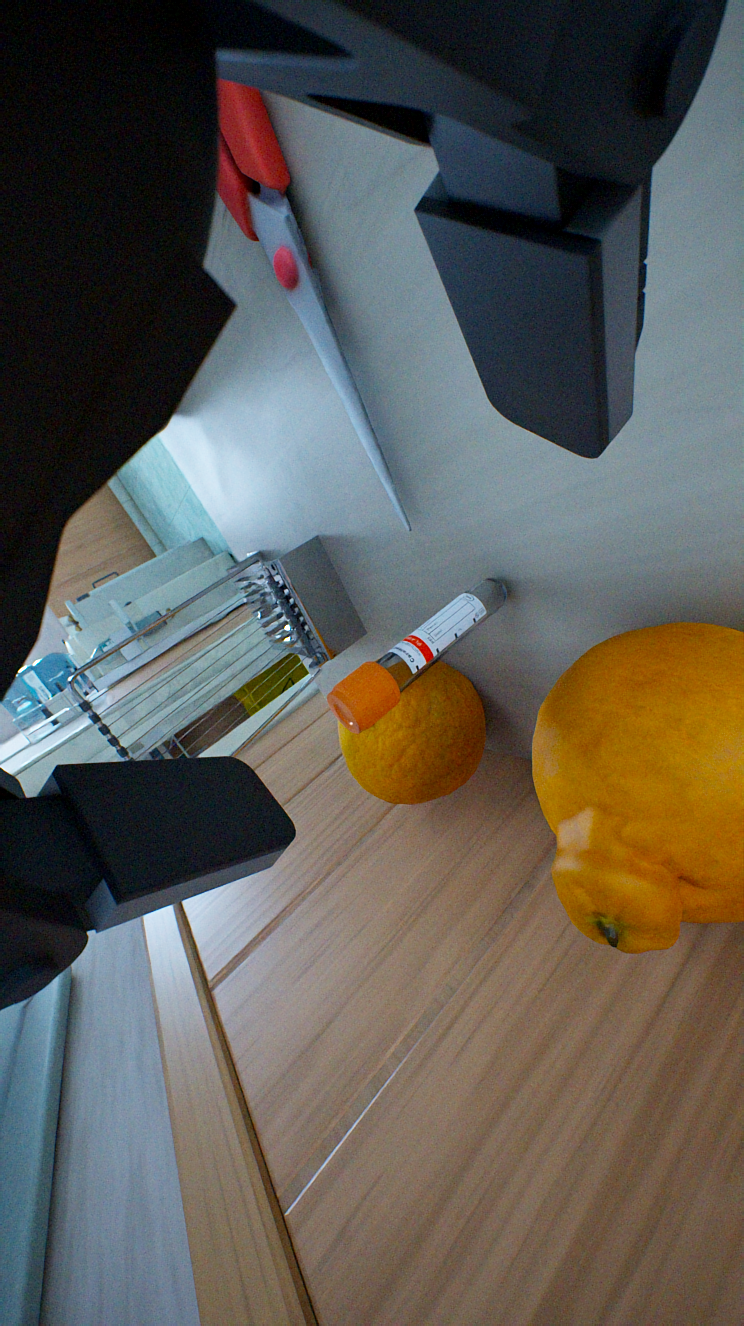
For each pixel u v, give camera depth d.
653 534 0.127
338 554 0.259
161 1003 0.225
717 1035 0.118
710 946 0.135
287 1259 0.122
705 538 0.118
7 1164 0.190
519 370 0.066
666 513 0.121
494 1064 0.137
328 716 0.457
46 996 0.280
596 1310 0.093
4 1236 0.164
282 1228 0.129
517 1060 0.135
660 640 0.109
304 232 0.155
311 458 0.226
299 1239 0.126
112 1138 0.190
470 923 0.181
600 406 0.061
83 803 0.064
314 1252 0.122
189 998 0.219
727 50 0.075
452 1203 0.117
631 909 0.094
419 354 0.149
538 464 0.140
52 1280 0.156
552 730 0.119
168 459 2.779
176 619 2.728
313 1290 0.116
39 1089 0.217
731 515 0.111
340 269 0.153
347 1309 0.110
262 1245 0.126
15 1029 0.267
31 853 0.056
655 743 0.096
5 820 0.057
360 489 0.211
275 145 0.142
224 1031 0.197
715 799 0.090
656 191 0.090
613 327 0.052
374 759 0.200
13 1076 0.234
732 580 0.119
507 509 0.158
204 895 0.294
